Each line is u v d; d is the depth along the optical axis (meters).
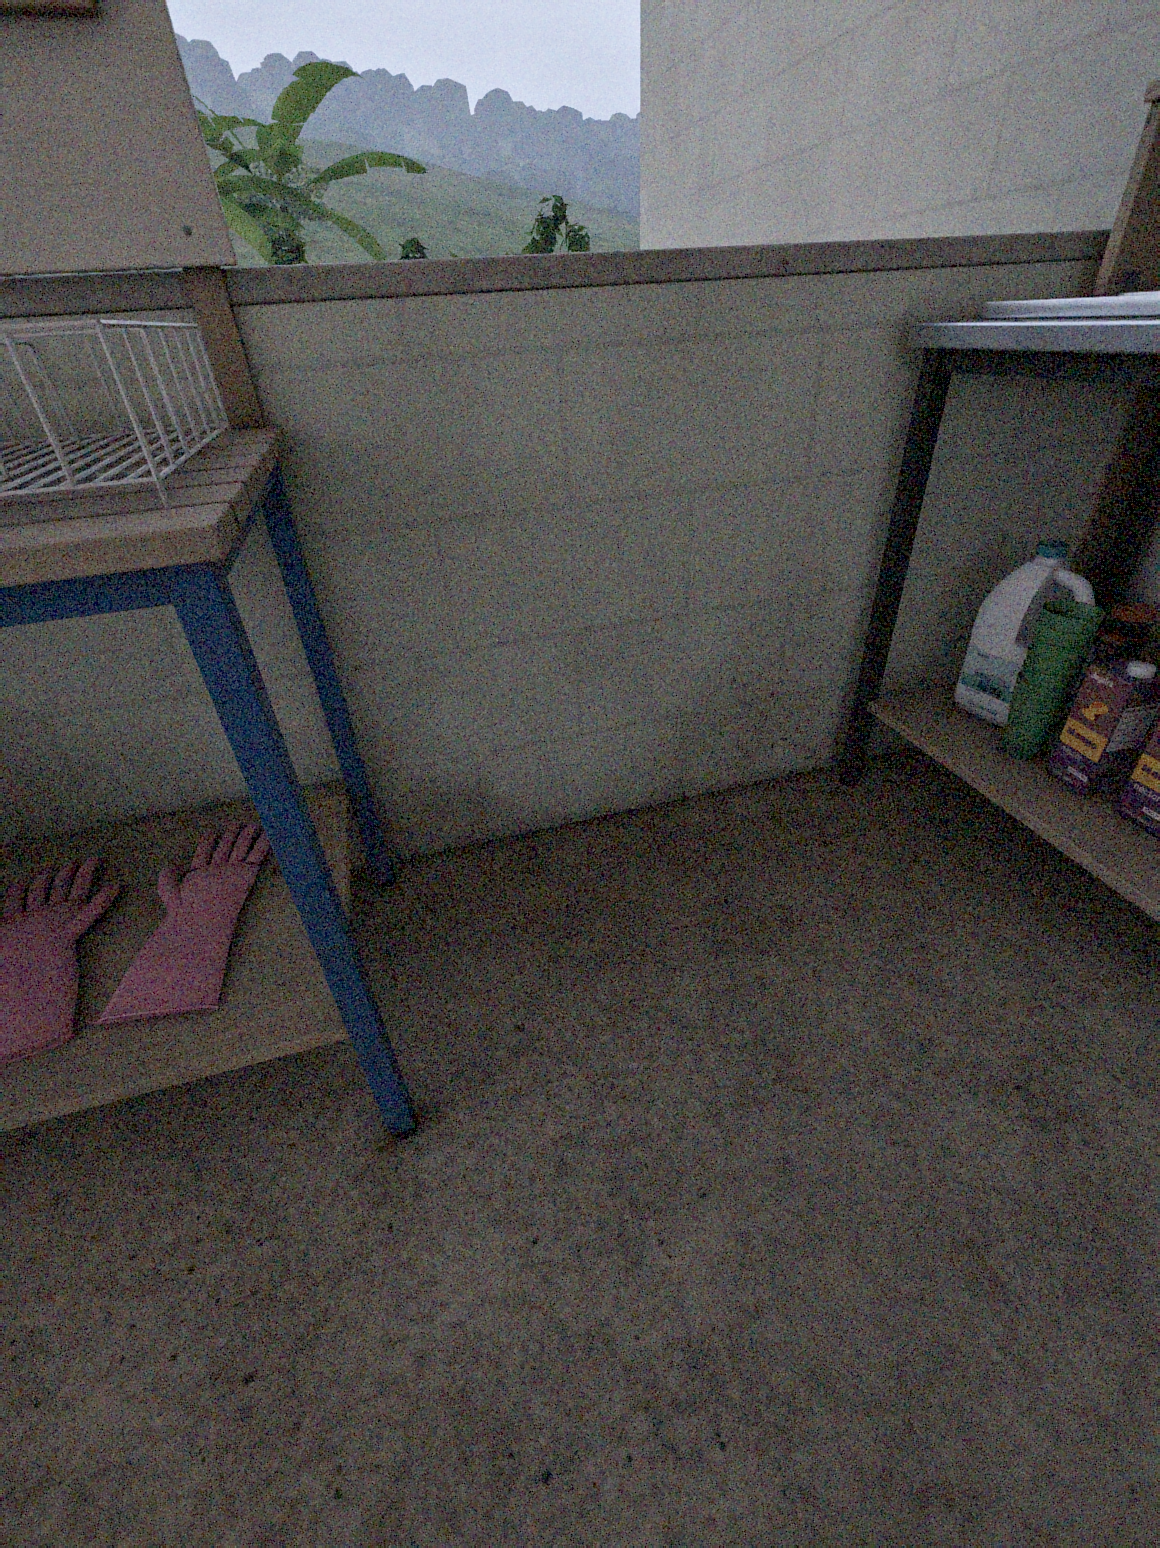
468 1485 0.587
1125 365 0.740
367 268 0.795
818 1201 0.758
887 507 1.161
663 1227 0.744
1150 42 1.133
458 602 1.043
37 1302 0.716
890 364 1.031
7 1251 0.759
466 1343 0.669
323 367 0.837
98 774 1.031
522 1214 0.762
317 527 0.932
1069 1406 0.608
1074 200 1.296
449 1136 0.840
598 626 1.130
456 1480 0.590
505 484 0.970
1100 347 0.735
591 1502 0.575
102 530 0.416
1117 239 0.964
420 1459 0.602
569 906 1.157
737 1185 0.776
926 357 0.987
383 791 1.186
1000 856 1.203
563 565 1.057
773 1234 0.733
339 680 1.021
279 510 0.852
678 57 2.517
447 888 1.210
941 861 1.201
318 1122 0.864
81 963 0.815
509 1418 0.621
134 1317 0.701
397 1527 0.569
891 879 1.170
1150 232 0.966
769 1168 0.789
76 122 0.655
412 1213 0.769
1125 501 1.292
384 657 1.057
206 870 0.917
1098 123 1.231
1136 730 0.955
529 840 1.309
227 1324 0.692
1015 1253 0.707
